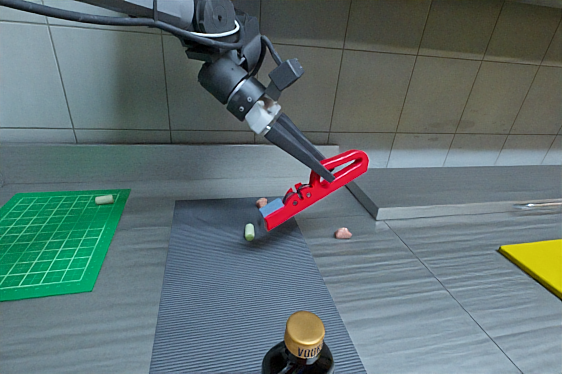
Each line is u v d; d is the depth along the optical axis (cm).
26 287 41.5
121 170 69.3
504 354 38.8
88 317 38.5
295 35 65.8
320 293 44.9
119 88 63.1
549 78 86.1
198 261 48.7
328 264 51.1
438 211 67.4
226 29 37.6
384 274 50.1
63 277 43.6
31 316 37.9
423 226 64.1
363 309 43.3
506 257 56.8
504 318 44.0
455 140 89.2
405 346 38.6
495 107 86.7
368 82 74.6
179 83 65.2
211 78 41.1
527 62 82.0
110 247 50.3
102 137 66.9
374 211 64.9
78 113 63.6
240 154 73.9
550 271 52.2
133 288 43.2
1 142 63.0
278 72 36.5
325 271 49.5
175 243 52.2
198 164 72.7
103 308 39.8
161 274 46.0
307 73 70.2
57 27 56.0
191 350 35.5
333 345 37.6
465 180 80.0
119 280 44.2
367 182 73.8
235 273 47.1
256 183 75.3
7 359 33.1
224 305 41.6
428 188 73.7
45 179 66.5
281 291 44.6
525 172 89.1
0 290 40.7
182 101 67.1
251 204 65.7
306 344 22.4
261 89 42.3
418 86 78.1
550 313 45.6
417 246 57.7
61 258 46.8
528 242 62.1
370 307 43.7
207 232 55.7
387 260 53.3
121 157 67.9
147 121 67.4
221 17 36.1
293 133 47.6
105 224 55.3
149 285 43.9
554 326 43.4
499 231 64.9
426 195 70.2
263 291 44.3
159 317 39.0
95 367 33.1
